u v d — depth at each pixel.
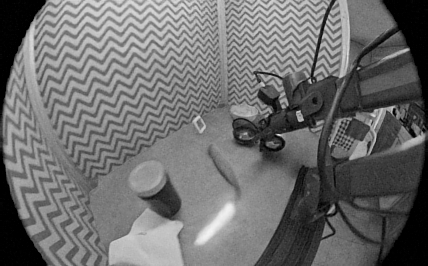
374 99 0.052
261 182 0.320
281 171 0.342
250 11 0.393
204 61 0.544
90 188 0.268
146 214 0.243
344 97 0.098
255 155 0.411
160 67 0.395
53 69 0.107
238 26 0.475
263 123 0.313
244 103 0.693
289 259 0.123
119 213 0.234
